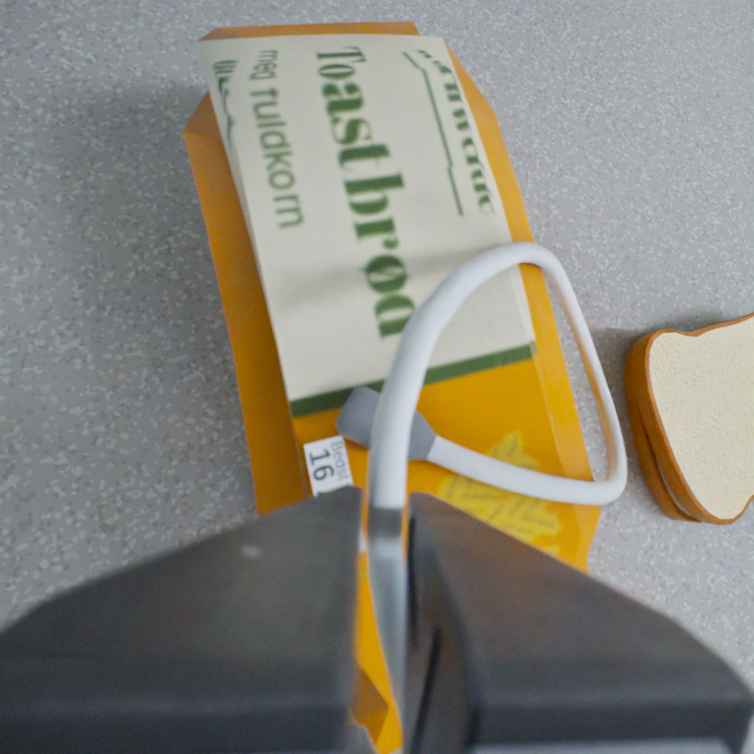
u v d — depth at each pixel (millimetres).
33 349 209
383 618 81
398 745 132
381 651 126
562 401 166
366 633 124
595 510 162
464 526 75
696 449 255
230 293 148
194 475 214
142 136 243
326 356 136
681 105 349
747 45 384
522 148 303
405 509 132
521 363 148
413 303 144
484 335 147
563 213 299
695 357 268
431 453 127
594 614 50
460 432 140
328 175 145
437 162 154
